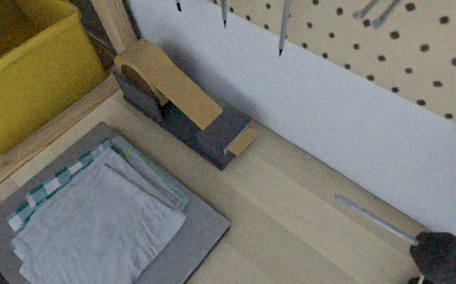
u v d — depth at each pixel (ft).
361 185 1.450
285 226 1.365
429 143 0.999
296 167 1.512
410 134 1.024
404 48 0.780
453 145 0.943
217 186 1.472
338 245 1.317
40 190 1.362
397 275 1.250
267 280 1.255
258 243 1.331
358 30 0.828
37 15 2.060
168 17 1.490
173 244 1.237
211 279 1.263
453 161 0.988
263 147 1.575
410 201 1.291
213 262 1.296
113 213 1.253
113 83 1.917
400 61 0.814
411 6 0.697
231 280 1.259
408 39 0.757
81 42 1.637
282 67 1.204
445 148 0.971
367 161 1.285
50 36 1.462
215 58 1.480
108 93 1.877
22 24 2.217
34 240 1.234
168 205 1.244
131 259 1.152
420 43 0.745
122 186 1.304
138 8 1.621
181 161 1.548
